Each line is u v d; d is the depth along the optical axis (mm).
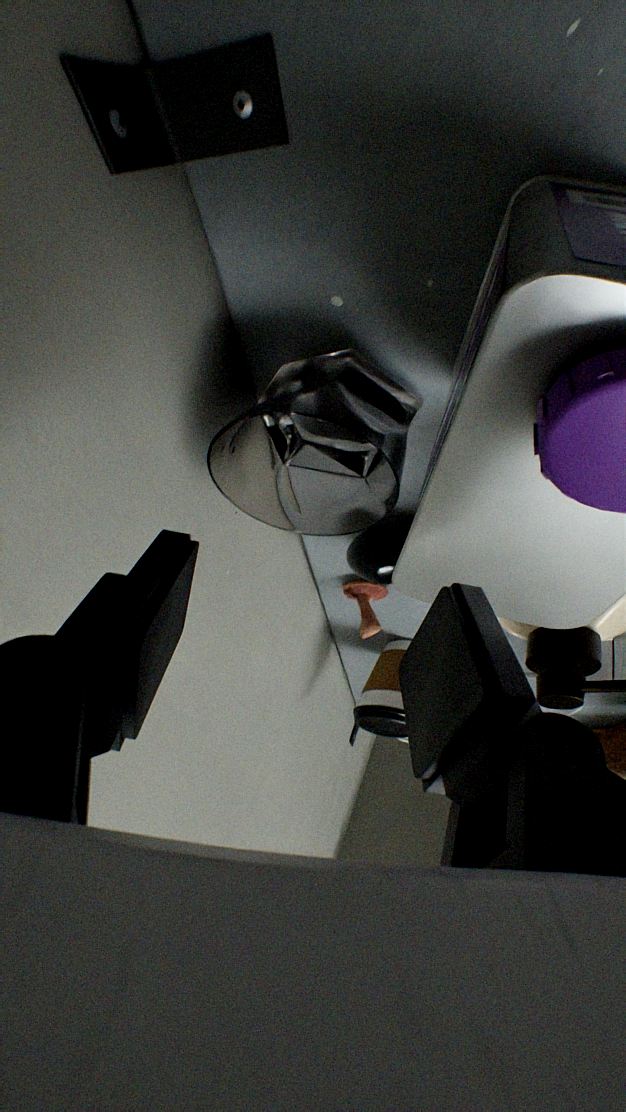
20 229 142
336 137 180
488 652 83
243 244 225
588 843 53
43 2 145
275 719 437
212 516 294
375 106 170
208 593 301
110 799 229
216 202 210
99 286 178
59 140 150
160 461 239
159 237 203
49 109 146
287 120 179
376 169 186
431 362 261
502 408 98
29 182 143
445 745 82
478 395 97
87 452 192
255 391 306
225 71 170
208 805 331
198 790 315
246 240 223
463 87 161
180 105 180
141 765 252
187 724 295
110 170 168
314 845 645
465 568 144
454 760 81
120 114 167
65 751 50
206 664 309
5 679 57
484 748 73
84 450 191
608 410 75
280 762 465
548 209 123
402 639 530
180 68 172
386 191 192
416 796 893
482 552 137
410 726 100
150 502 237
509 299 79
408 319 243
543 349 85
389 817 870
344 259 222
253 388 315
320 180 194
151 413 226
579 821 56
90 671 69
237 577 335
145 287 202
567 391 77
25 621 174
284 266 232
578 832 54
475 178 181
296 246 221
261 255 229
